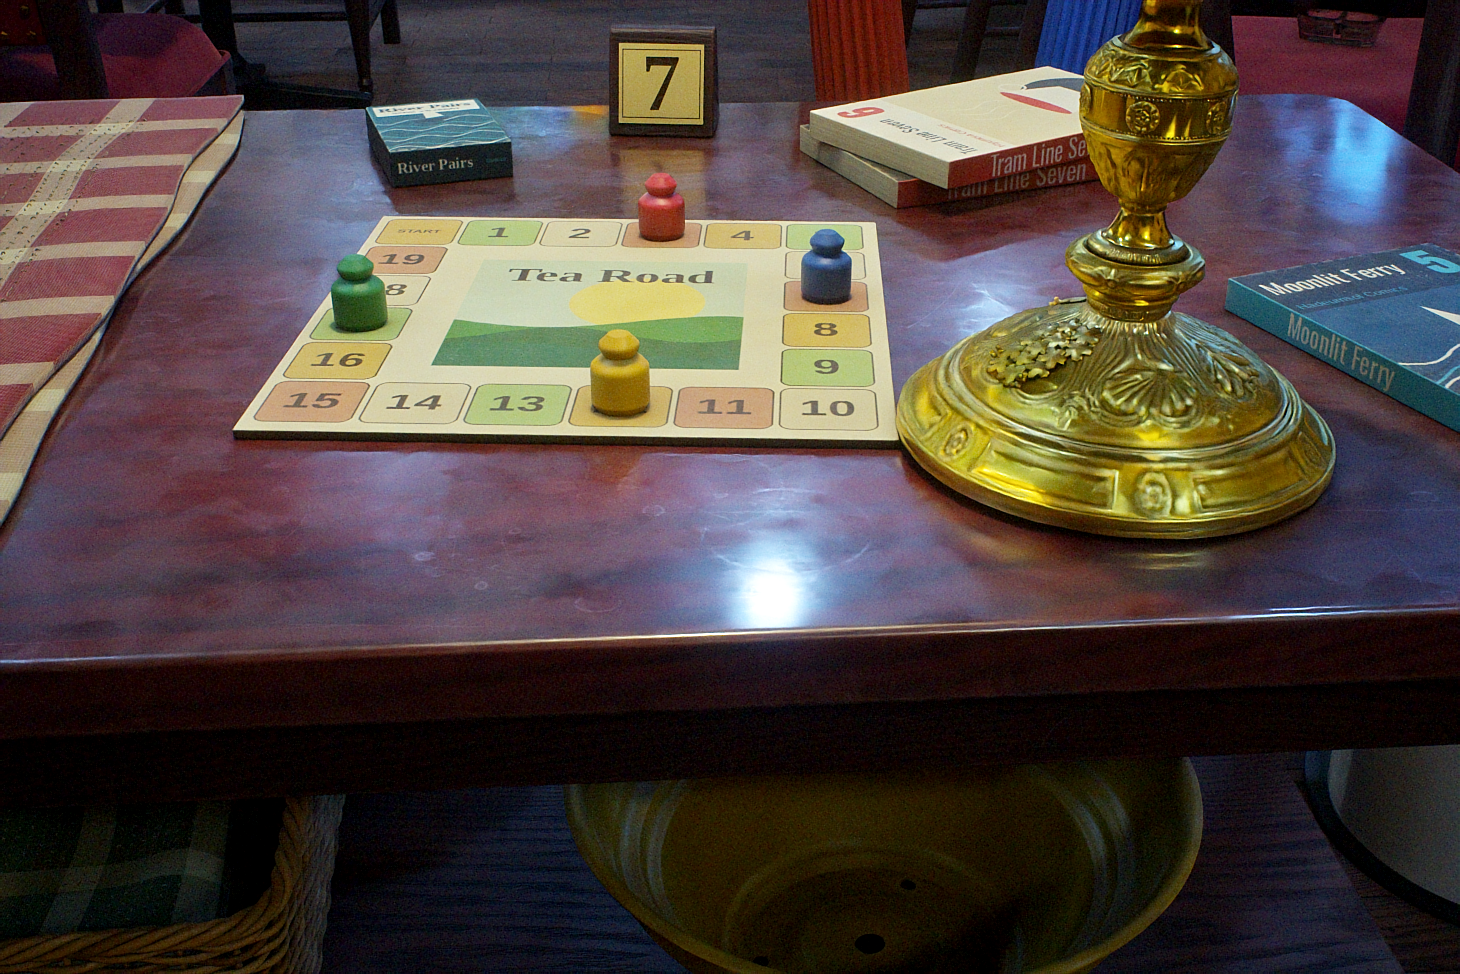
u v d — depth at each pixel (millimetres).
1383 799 1202
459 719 495
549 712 495
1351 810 1242
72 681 477
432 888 963
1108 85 530
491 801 1033
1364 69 1717
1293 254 780
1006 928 918
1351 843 1241
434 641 485
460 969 905
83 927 878
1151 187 543
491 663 485
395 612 498
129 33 1851
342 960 911
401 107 929
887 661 496
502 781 557
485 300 713
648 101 944
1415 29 1897
